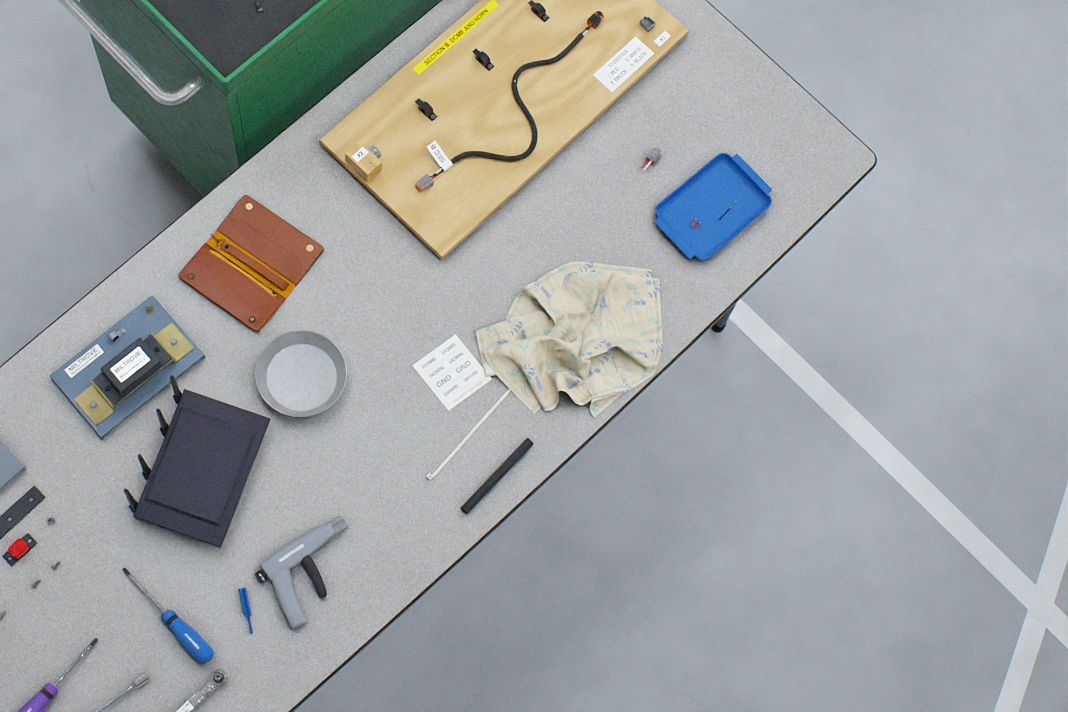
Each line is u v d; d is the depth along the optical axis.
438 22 3.363
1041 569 3.682
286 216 3.220
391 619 2.948
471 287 3.166
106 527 3.010
